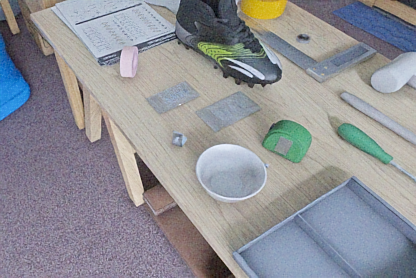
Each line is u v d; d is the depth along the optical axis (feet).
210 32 2.427
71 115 5.157
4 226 4.109
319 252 1.742
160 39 2.805
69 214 4.177
